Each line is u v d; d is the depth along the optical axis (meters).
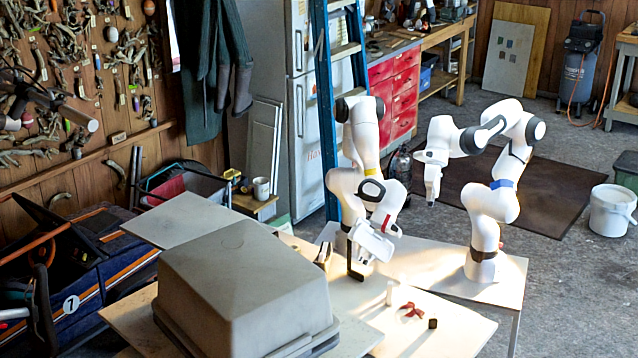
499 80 7.428
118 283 3.520
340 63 4.823
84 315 3.391
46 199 3.967
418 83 6.208
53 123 3.830
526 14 7.109
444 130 2.438
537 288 4.268
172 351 2.122
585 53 6.441
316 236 4.834
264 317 1.928
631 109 6.326
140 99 4.350
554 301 4.150
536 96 7.351
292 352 2.012
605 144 6.217
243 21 4.522
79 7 3.822
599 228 4.816
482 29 7.494
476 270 2.841
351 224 2.977
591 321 3.978
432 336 2.261
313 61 4.550
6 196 3.464
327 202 4.752
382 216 2.463
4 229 3.794
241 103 4.345
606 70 6.831
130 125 4.338
